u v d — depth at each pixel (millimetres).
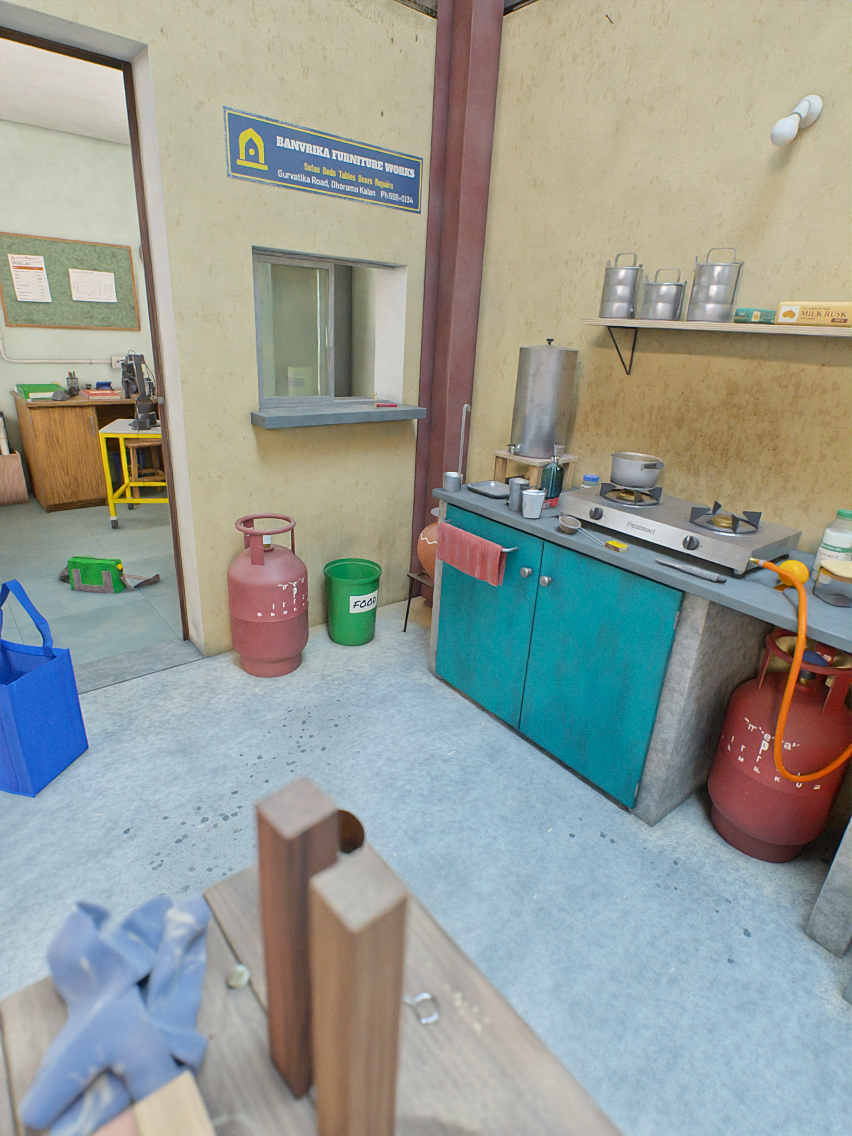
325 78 2147
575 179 2176
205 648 2577
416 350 2761
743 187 1766
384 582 3096
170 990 582
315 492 2669
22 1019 571
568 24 2083
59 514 4251
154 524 4159
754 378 1843
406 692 2433
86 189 4335
